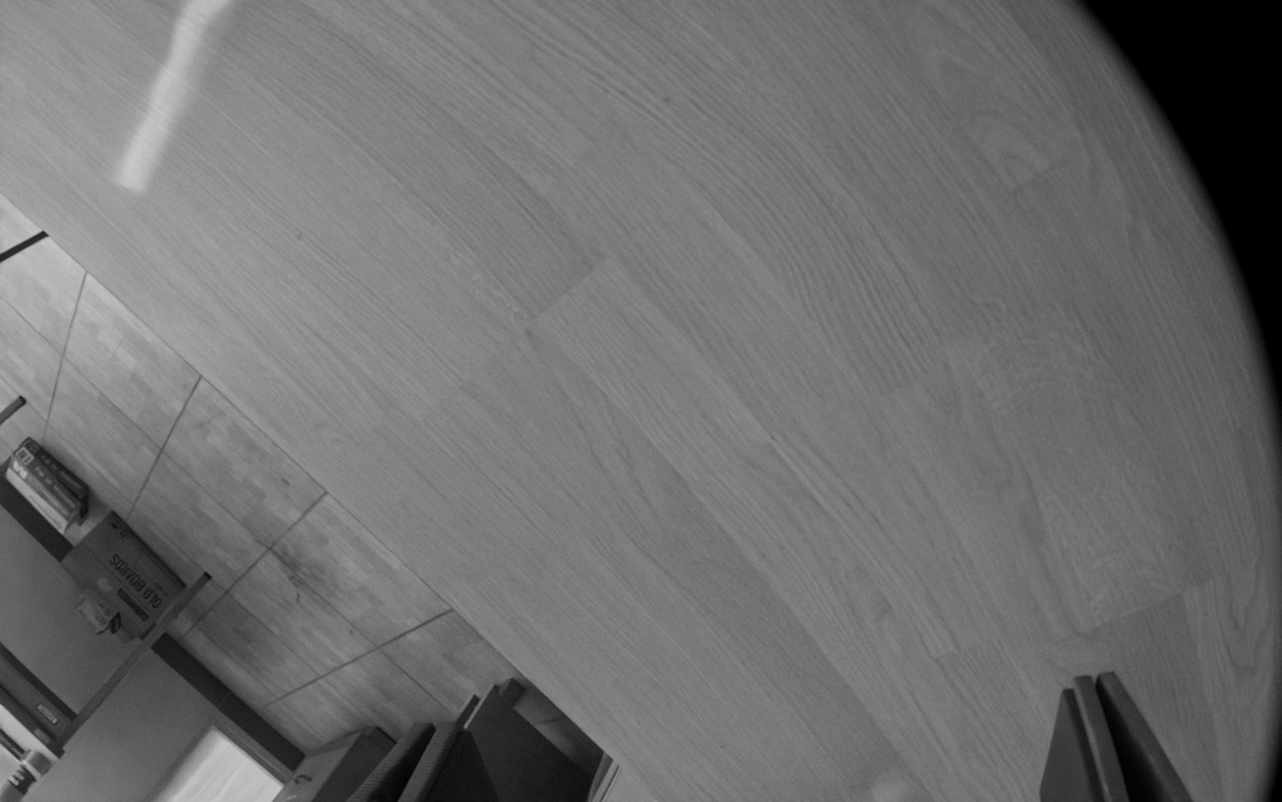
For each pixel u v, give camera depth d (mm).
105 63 328
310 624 2443
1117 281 165
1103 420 199
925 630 313
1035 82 142
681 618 400
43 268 1894
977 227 191
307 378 425
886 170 199
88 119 362
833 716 383
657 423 328
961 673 314
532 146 267
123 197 394
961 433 244
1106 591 236
